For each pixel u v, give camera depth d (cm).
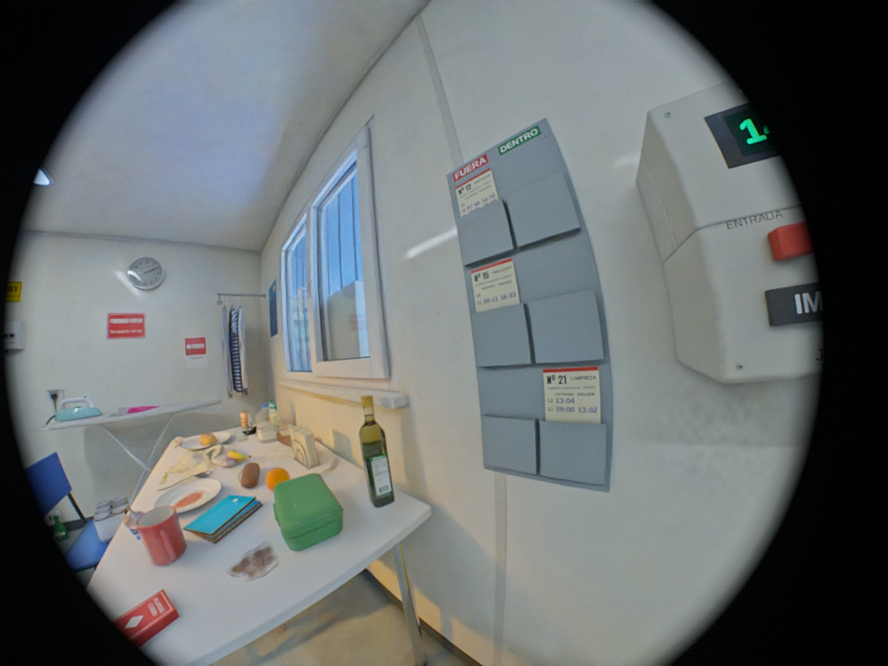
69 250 85.5
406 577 45.6
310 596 25.4
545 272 32.5
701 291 12.7
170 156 76.0
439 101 43.7
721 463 16.0
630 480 24.0
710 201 10.2
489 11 30.4
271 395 184.0
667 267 19.1
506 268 37.0
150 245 131.5
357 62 62.0
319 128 90.8
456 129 41.6
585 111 24.3
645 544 21.1
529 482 35.3
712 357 12.0
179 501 44.2
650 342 23.0
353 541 38.2
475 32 34.0
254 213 145.6
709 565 14.4
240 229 160.0
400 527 42.0
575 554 28.3
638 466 23.5
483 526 41.8
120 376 112.1
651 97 17.6
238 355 146.6
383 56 58.8
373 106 63.3
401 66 52.4
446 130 43.3
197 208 120.2
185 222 128.9
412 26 47.6
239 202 129.1
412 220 52.8
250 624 18.9
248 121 75.7
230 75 53.2
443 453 49.3
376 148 63.1
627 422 25.0
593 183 26.0
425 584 55.7
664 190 14.7
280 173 114.9
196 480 57.6
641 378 23.9
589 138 24.9
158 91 46.3
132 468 107.8
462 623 45.3
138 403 119.6
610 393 26.5
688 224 12.4
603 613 23.0
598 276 27.4
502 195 36.2
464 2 33.9
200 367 159.0
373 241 62.6
